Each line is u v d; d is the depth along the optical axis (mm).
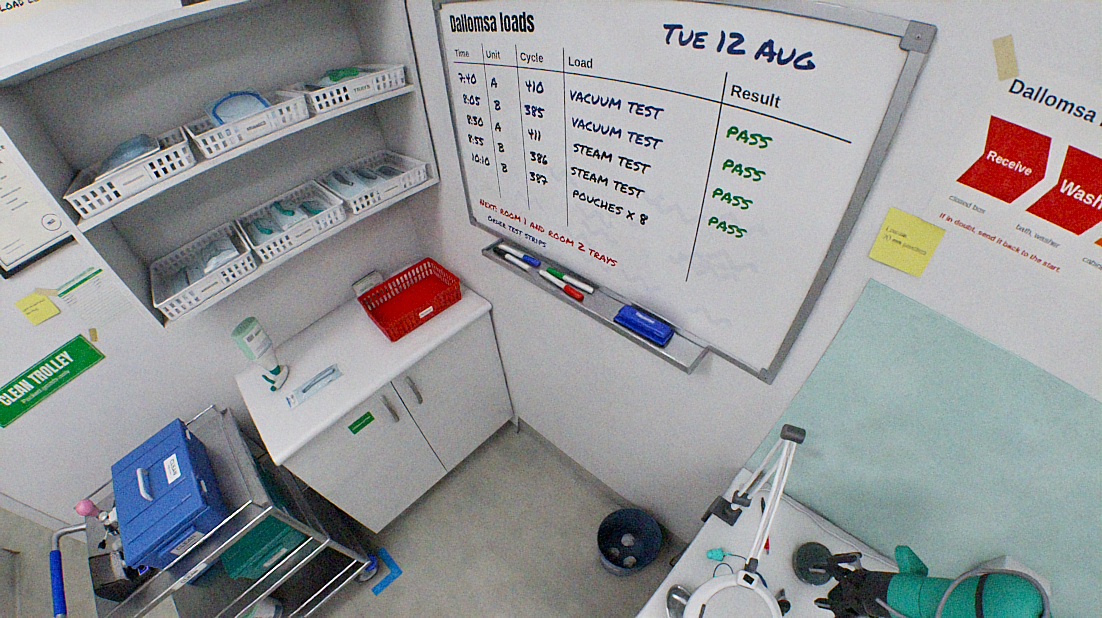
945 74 296
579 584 1479
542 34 591
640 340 794
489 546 1591
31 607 1088
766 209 534
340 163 1096
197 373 1020
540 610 1406
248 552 937
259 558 952
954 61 284
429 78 872
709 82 475
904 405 536
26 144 393
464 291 1393
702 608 510
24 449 651
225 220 904
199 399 1055
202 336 992
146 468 781
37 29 322
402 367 1169
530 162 812
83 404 760
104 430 829
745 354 723
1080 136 236
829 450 702
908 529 649
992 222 336
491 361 1549
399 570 1497
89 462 813
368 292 1279
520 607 1413
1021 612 288
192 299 716
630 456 1334
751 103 456
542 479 1814
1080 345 316
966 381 442
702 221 624
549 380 1412
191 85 683
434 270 1418
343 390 1097
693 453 1058
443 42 747
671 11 442
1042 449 394
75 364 715
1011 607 298
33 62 328
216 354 1051
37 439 676
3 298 535
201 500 742
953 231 373
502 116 781
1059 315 322
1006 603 305
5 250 509
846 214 451
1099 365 306
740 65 433
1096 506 356
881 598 459
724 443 938
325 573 1285
